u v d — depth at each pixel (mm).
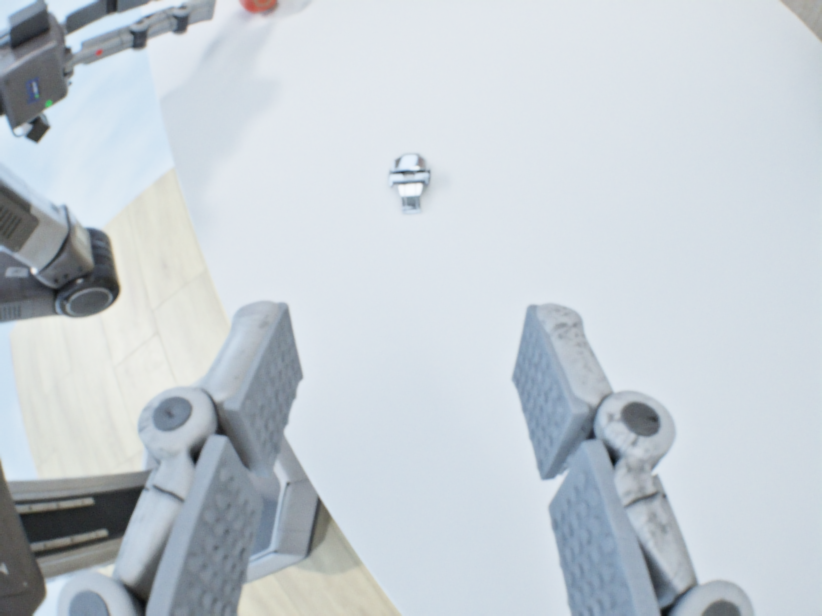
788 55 236
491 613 161
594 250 202
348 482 185
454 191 218
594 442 59
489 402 189
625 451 57
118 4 204
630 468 54
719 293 189
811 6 217
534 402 85
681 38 242
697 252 196
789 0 251
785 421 164
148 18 205
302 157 234
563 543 61
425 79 242
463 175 220
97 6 189
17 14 107
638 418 61
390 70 247
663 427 59
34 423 1082
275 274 216
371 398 195
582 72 235
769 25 251
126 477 584
